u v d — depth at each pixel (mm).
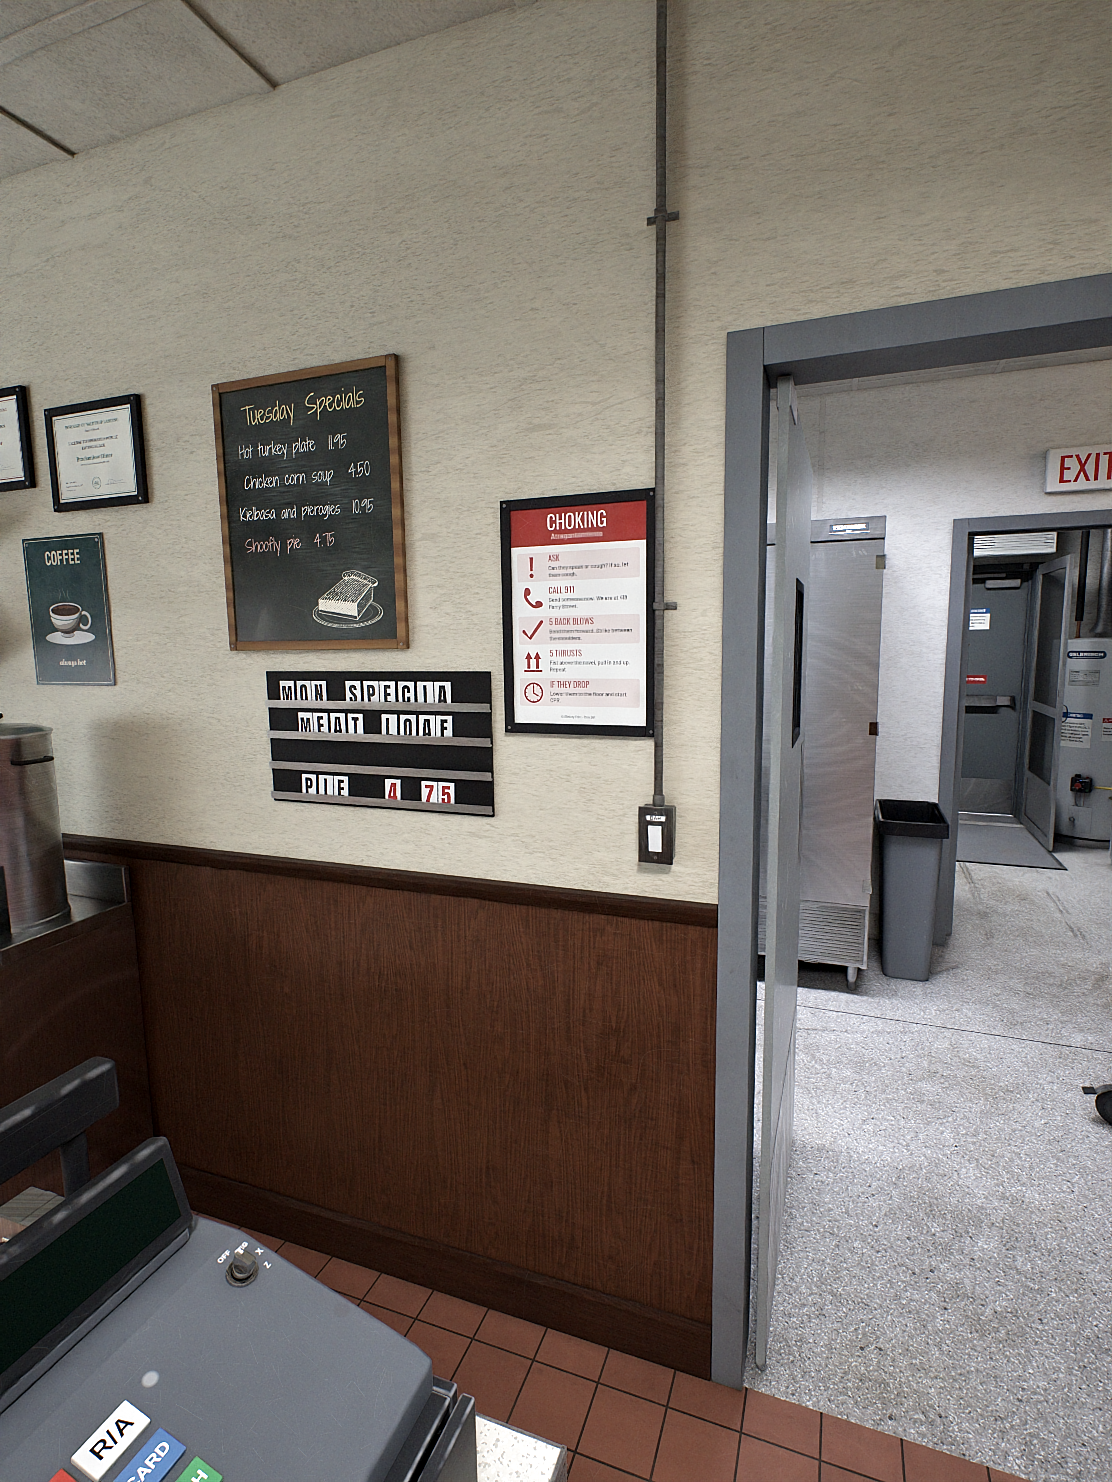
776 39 1293
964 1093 2674
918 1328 1774
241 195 1705
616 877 1595
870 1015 3231
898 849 3472
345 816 1824
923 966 3520
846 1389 1633
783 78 1297
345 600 1731
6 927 1908
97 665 2046
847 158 1278
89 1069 683
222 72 1597
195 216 1756
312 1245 2027
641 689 1511
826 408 3813
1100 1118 2526
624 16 1373
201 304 1781
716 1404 1605
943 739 3806
